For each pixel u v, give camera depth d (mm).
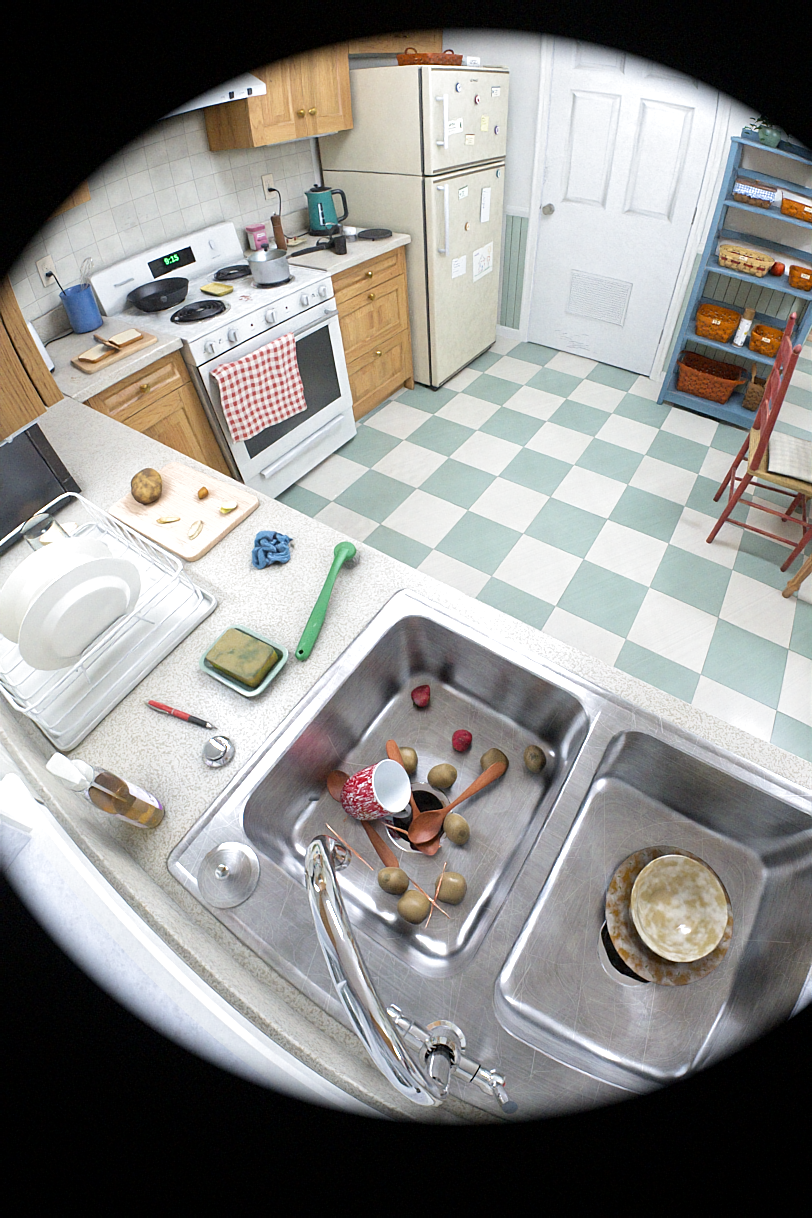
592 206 2641
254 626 814
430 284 2505
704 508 2361
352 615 831
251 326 1770
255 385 1836
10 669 714
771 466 1840
